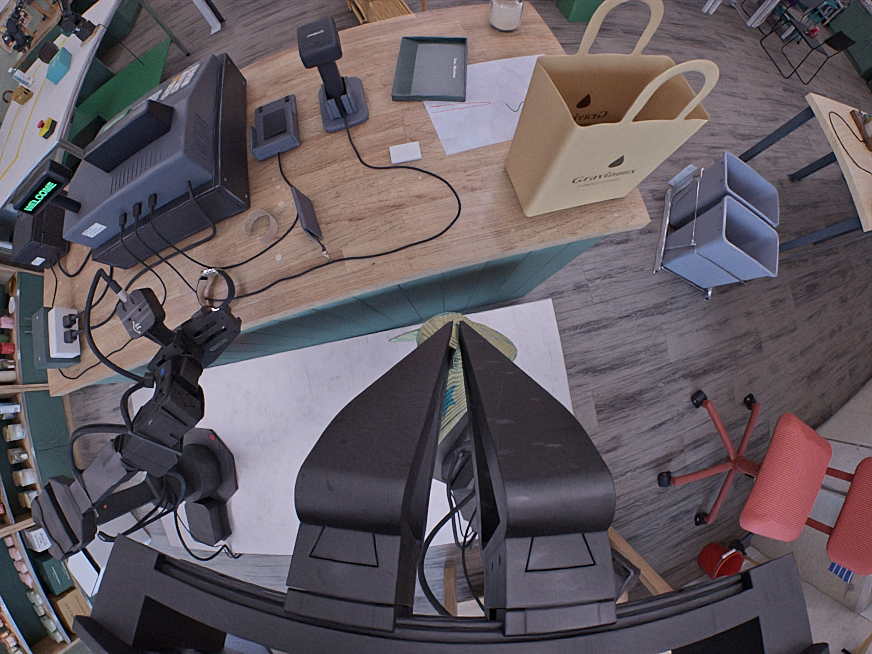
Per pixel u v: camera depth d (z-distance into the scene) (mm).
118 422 1491
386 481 51
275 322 685
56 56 668
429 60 529
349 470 53
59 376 546
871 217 507
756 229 958
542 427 61
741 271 1017
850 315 1277
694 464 1323
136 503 418
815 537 770
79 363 542
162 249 532
